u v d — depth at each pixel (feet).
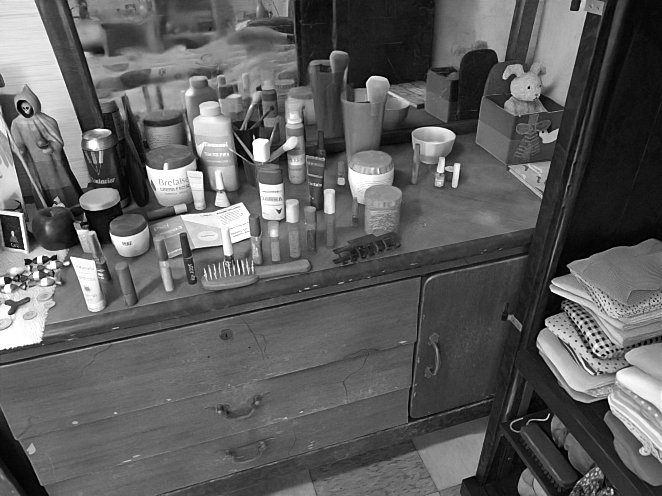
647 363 2.634
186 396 3.208
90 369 2.912
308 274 2.981
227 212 3.531
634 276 2.746
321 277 2.984
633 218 3.181
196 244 3.182
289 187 3.854
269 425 3.635
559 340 3.195
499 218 3.464
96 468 3.298
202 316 2.970
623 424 2.897
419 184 3.875
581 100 2.518
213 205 3.642
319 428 3.825
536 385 3.309
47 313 2.715
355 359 3.549
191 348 3.056
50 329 2.633
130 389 3.065
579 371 3.043
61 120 3.741
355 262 3.067
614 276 2.738
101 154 3.345
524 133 3.939
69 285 2.910
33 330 2.606
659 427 2.621
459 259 3.365
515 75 4.259
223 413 3.427
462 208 3.577
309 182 3.486
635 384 2.674
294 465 3.920
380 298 3.317
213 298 2.830
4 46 3.401
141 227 3.070
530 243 3.369
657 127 2.840
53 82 3.598
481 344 3.867
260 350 3.231
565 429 3.633
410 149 4.402
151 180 3.514
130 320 2.728
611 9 2.303
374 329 3.440
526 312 3.263
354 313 3.316
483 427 4.991
